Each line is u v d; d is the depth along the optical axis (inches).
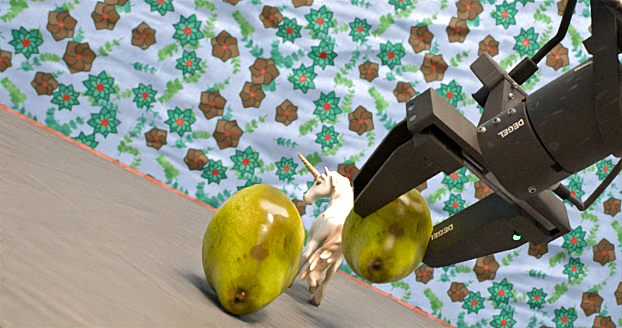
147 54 40.99
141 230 27.24
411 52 43.86
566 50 45.71
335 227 29.49
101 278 18.96
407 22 43.64
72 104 40.50
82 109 40.63
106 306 17.05
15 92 39.90
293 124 42.93
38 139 35.89
